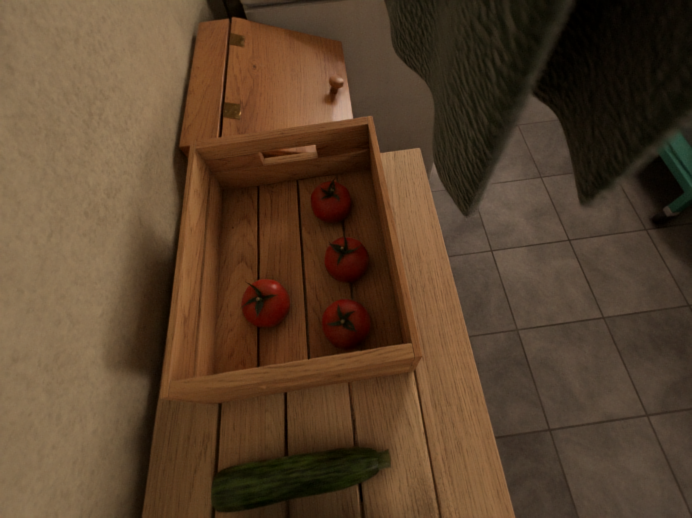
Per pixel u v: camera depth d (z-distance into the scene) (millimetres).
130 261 463
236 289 509
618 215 1440
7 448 283
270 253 533
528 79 65
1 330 290
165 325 523
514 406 1137
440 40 110
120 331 427
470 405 434
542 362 1194
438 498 393
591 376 1168
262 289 451
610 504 1011
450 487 397
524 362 1197
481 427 423
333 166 578
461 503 390
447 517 385
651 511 1000
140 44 555
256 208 572
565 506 1013
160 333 508
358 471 378
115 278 431
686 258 1342
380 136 1240
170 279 553
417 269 520
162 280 530
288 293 502
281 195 582
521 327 1251
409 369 433
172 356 368
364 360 357
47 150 357
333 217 522
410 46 135
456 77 84
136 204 491
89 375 373
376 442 421
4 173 310
